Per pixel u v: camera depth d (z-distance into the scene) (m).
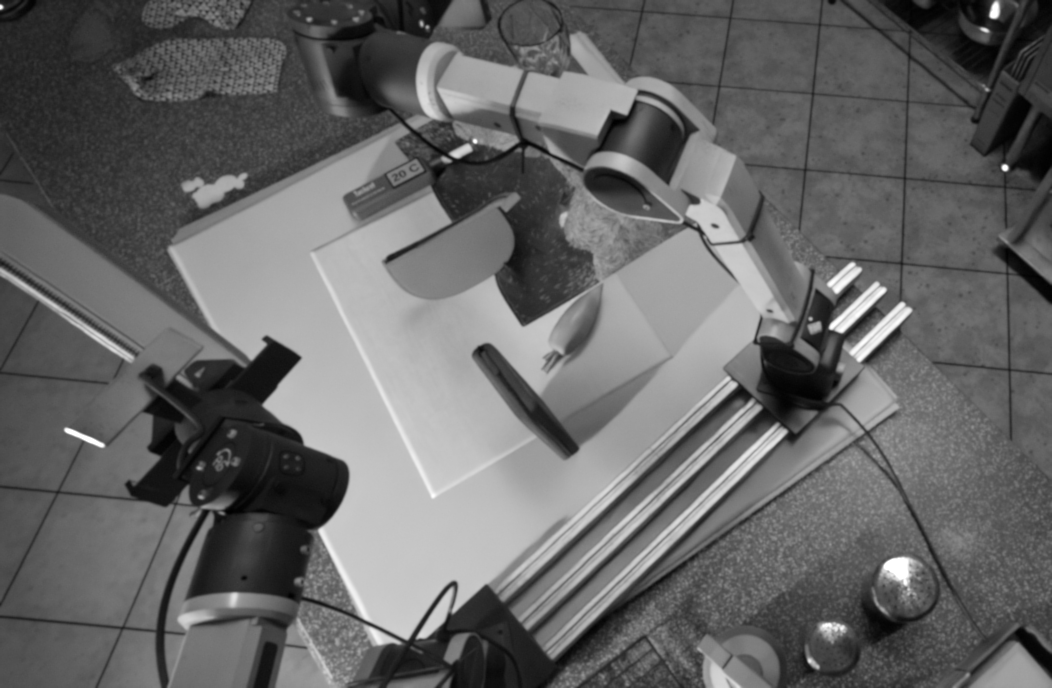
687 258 0.962
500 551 0.825
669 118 0.530
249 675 0.390
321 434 0.878
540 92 0.517
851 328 0.917
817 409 0.853
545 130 0.512
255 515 0.430
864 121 2.153
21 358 1.900
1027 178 2.073
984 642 0.794
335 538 0.832
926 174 2.081
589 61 1.090
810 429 0.874
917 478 0.868
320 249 0.974
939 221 2.023
